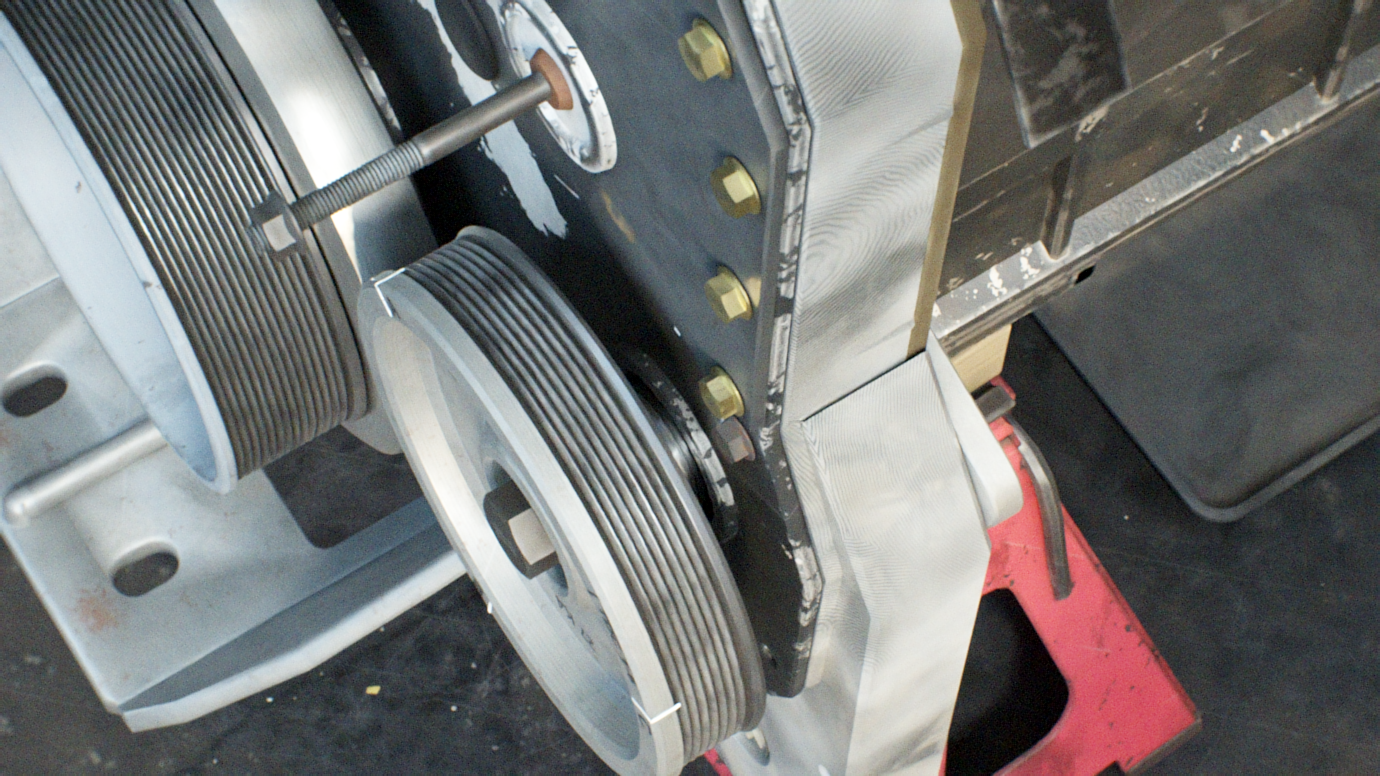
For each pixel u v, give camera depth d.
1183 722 1.768
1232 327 1.894
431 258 1.112
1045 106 0.904
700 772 1.768
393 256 1.200
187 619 1.446
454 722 1.778
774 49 0.858
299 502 1.834
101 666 1.435
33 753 1.764
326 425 1.298
